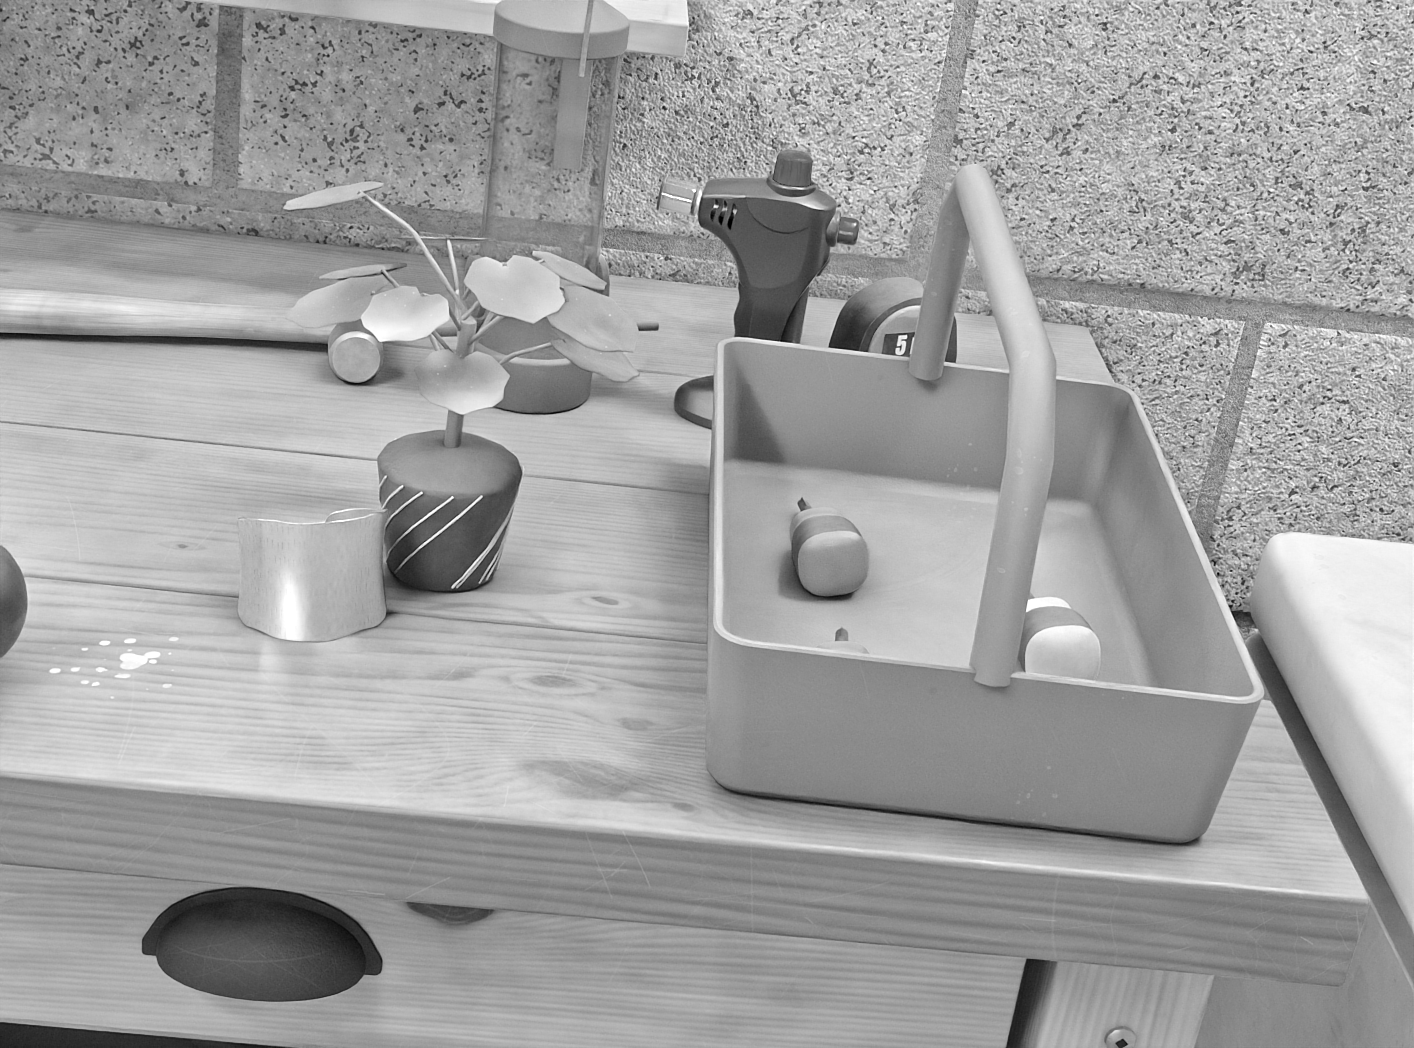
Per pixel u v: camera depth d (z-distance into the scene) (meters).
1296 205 1.398
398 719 0.907
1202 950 0.882
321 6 1.211
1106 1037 0.957
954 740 0.864
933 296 1.100
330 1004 0.961
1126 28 1.347
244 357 1.220
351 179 1.386
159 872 0.862
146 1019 0.964
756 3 1.339
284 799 0.848
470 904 0.870
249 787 0.850
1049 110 1.369
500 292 0.913
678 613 1.016
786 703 0.858
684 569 1.056
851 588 1.030
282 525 0.938
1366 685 1.101
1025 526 0.825
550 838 0.856
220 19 1.342
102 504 1.045
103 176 1.385
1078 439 1.145
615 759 0.899
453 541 0.989
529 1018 0.965
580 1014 0.964
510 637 0.978
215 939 0.923
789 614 1.017
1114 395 1.134
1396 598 1.188
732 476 1.144
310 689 0.919
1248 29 1.348
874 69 1.358
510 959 0.951
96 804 0.848
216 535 1.031
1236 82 1.362
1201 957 0.884
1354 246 1.411
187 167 1.382
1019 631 0.842
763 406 1.142
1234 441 1.472
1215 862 0.883
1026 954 0.883
